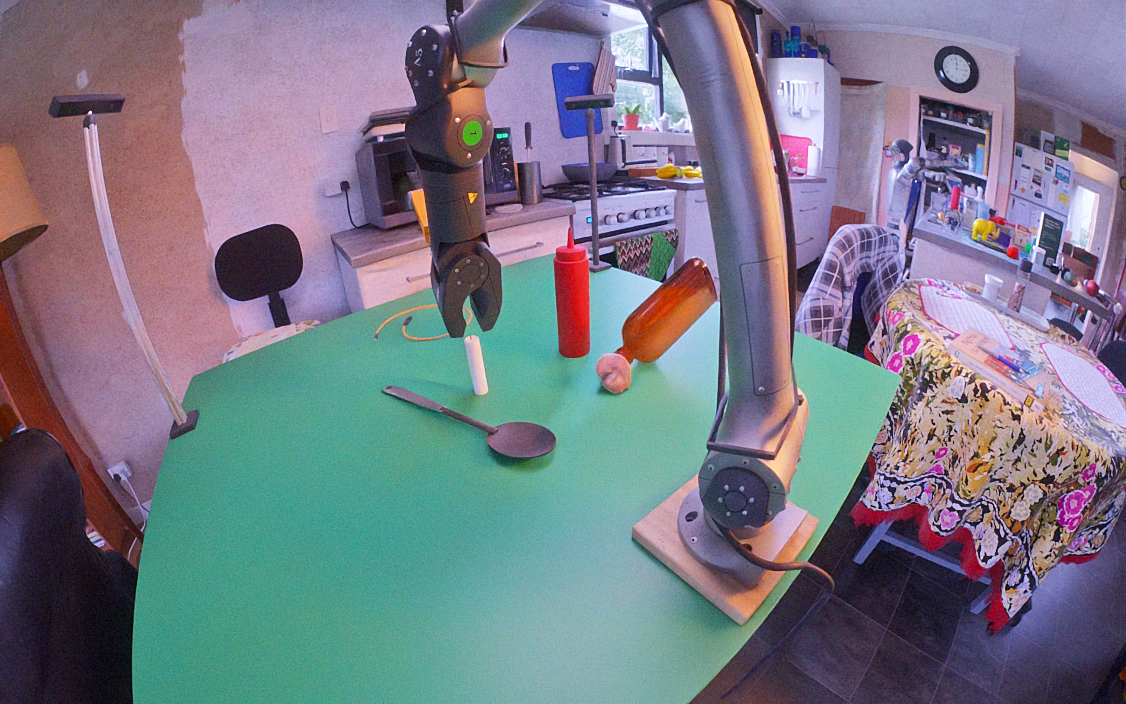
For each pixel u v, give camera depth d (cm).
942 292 89.8
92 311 77.6
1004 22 85.5
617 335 71.3
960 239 99.8
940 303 82.6
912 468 62.7
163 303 99.9
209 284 111.3
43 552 19.2
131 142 70.0
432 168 34.9
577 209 135.2
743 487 23.0
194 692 16.2
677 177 188.1
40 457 27.0
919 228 108.4
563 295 60.0
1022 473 37.7
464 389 59.0
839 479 37.1
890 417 75.1
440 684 22.9
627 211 152.1
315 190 126.8
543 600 29.8
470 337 53.9
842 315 93.4
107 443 91.1
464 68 28.0
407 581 31.3
